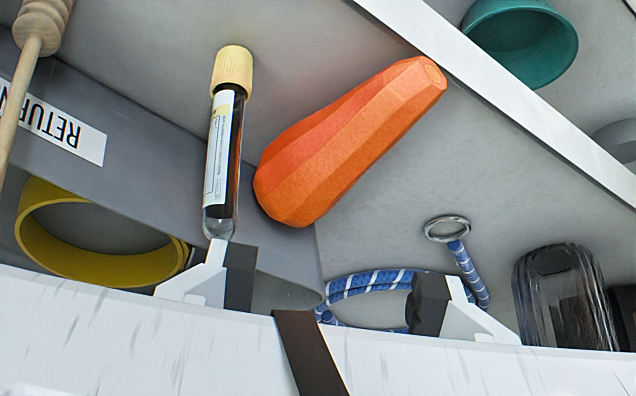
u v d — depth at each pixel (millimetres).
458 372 150
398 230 396
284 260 293
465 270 443
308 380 118
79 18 203
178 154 258
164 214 236
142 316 119
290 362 122
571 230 452
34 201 244
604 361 177
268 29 243
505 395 149
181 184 252
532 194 400
